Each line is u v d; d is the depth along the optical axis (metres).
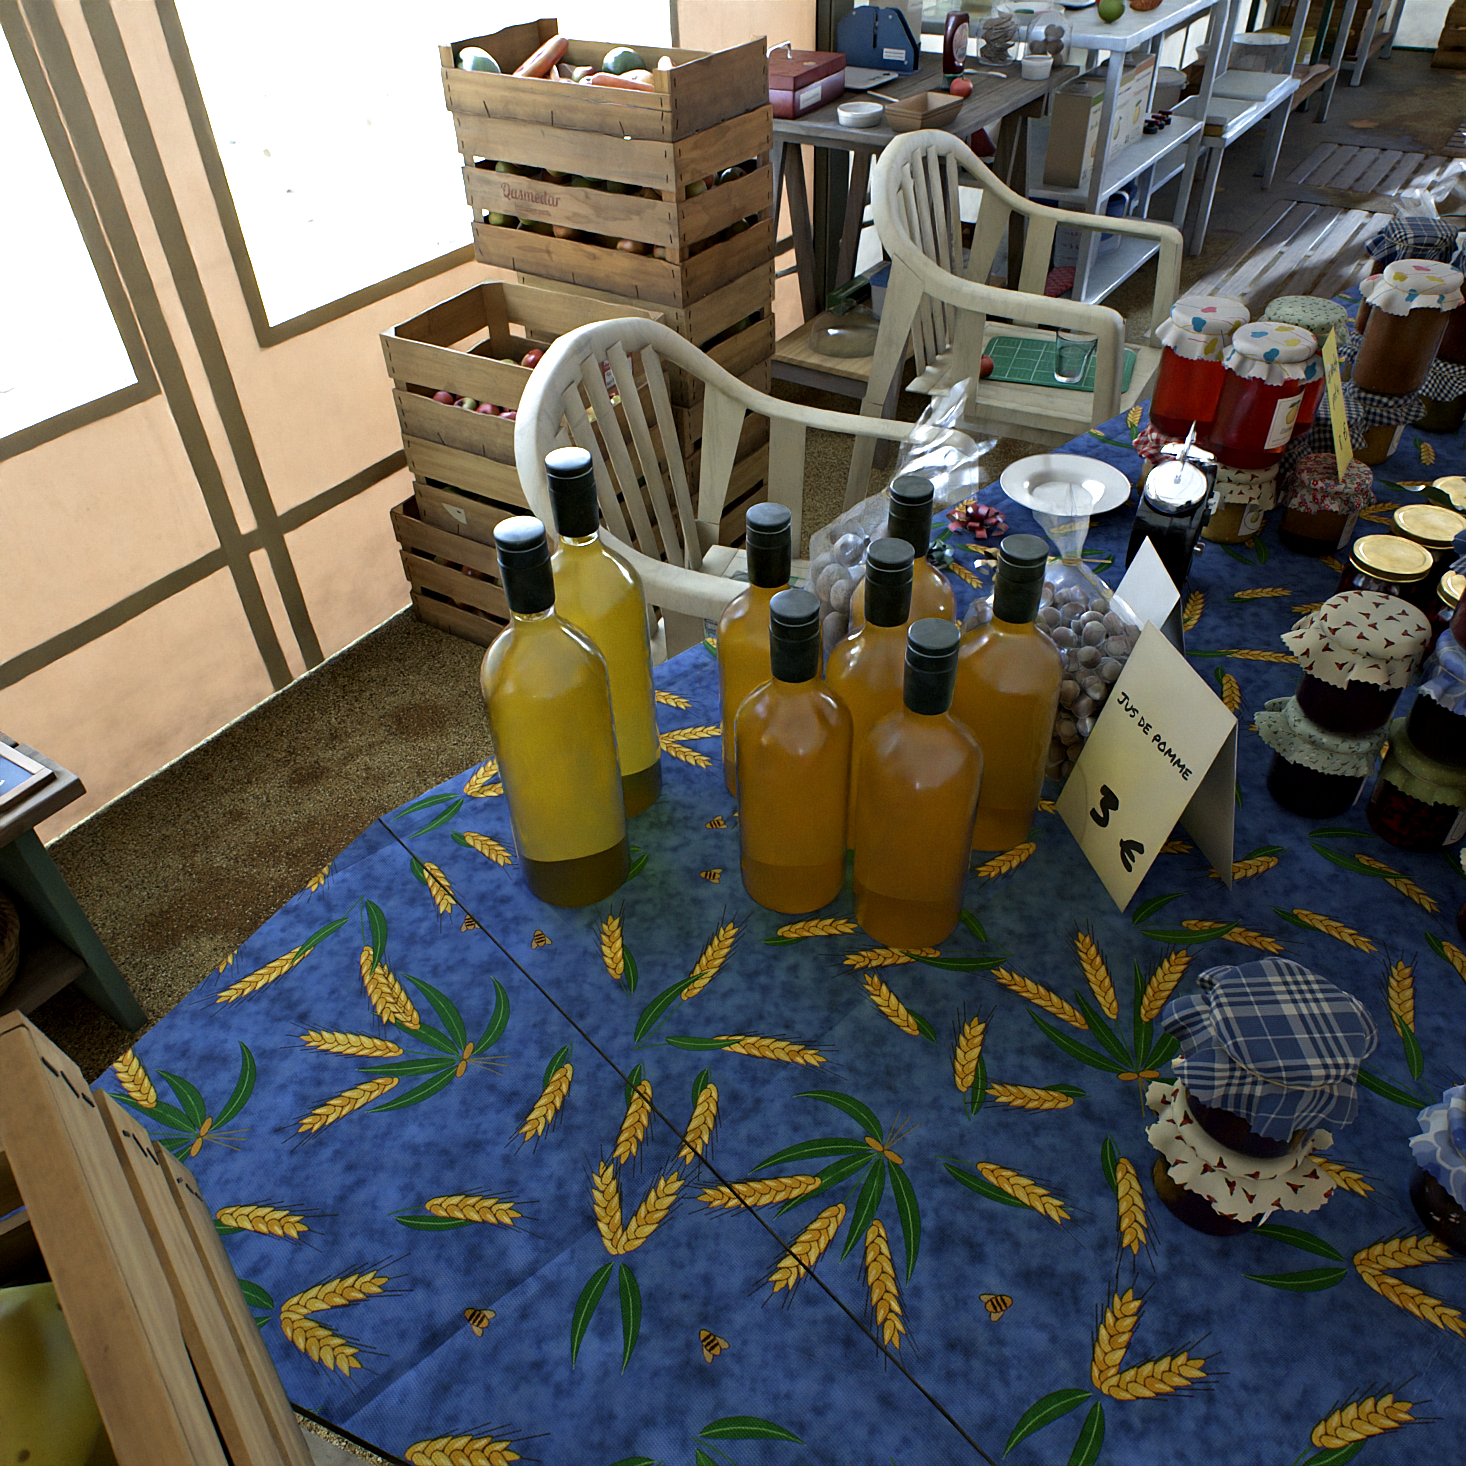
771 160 2.801
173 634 2.081
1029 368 2.351
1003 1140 0.713
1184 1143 0.630
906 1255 0.662
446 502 2.199
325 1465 0.592
